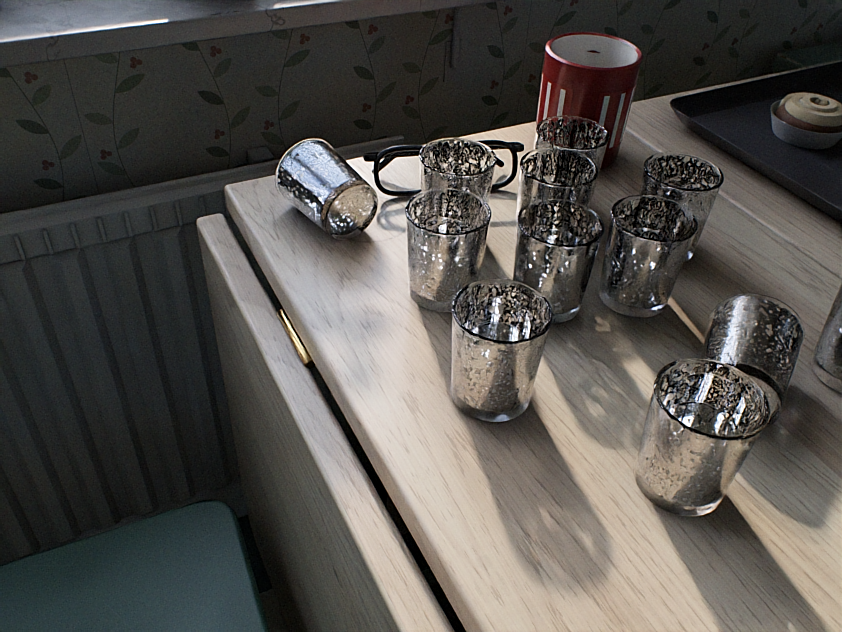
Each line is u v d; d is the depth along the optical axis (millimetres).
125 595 667
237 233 854
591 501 414
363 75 896
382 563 411
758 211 645
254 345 549
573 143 626
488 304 457
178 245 820
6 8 695
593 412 464
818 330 530
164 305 866
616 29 1024
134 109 799
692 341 516
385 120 946
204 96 825
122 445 952
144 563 691
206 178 797
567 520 404
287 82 858
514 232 606
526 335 460
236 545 709
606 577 380
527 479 424
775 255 597
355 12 761
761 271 580
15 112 749
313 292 539
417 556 1224
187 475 1040
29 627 642
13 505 933
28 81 738
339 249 579
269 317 558
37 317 795
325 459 462
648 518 407
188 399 966
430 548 395
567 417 460
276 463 603
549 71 643
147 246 813
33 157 782
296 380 511
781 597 376
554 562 385
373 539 422
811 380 492
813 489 426
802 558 393
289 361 525
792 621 366
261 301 572
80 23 675
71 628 643
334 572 504
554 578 378
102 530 1029
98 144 804
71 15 689
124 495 1015
